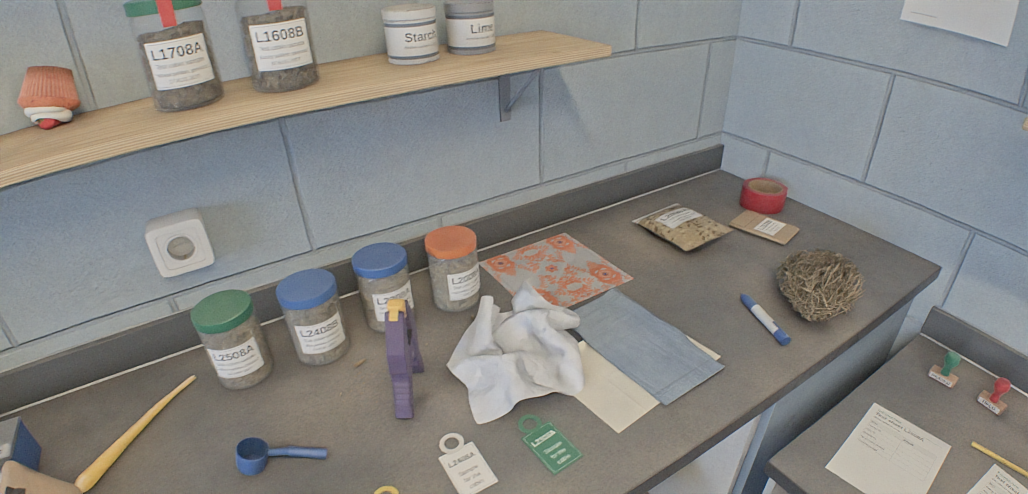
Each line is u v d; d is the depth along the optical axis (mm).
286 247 917
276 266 923
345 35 811
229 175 812
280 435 725
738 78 1320
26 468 591
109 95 673
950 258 1003
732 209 1251
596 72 1103
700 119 1346
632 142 1253
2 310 704
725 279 1009
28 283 712
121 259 776
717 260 1066
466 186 1060
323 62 812
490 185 1090
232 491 648
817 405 1006
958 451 823
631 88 1174
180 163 765
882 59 1003
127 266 785
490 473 666
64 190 691
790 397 885
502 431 723
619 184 1267
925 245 1042
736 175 1422
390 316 683
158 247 757
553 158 1147
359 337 900
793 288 899
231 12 712
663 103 1249
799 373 793
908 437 859
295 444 712
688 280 1010
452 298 928
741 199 1264
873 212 1123
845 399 945
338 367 839
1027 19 746
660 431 713
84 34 624
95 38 634
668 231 1111
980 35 822
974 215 939
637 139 1257
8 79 594
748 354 833
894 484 785
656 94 1224
